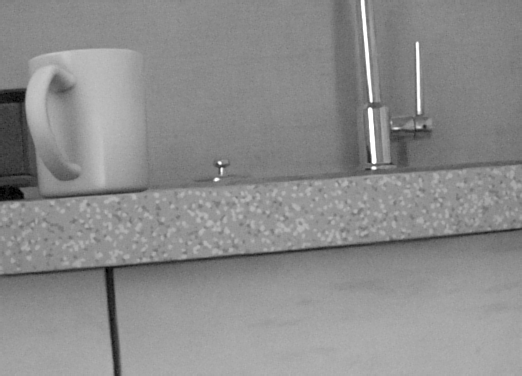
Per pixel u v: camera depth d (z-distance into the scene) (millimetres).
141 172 617
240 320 578
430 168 661
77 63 592
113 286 562
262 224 540
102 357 559
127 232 523
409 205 560
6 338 546
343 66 1183
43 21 1099
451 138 1216
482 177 571
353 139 1186
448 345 609
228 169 1149
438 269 607
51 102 597
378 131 1095
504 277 618
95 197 519
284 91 1166
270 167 1161
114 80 600
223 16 1149
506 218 575
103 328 559
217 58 1147
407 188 560
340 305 592
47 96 598
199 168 1141
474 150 1224
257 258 580
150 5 1128
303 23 1172
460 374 611
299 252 587
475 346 614
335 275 592
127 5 1122
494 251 617
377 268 598
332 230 549
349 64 1185
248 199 538
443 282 608
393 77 1198
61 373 553
